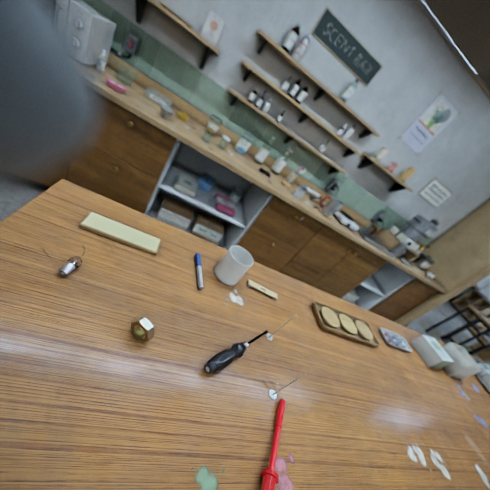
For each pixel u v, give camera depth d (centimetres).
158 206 219.5
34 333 35.6
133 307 47.2
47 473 27.0
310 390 56.5
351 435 53.6
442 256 286.2
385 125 212.5
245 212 219.3
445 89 198.1
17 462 26.4
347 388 64.0
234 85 186.6
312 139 215.7
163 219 205.3
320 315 82.3
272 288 79.1
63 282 43.3
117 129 147.5
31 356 33.5
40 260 43.9
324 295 95.9
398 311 290.8
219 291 64.1
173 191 179.1
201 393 42.4
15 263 41.2
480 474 68.4
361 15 166.3
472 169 244.7
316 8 162.6
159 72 178.2
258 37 169.9
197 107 193.8
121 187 170.7
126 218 64.8
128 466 30.9
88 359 36.9
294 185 231.2
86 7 134.2
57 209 54.3
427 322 449.4
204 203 192.7
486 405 104.6
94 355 37.7
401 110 205.8
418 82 193.7
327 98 196.4
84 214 57.7
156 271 57.1
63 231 51.0
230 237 227.5
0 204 148.0
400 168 238.7
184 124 171.9
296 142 216.1
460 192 260.7
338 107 201.0
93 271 48.1
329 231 207.7
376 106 202.5
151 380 39.6
